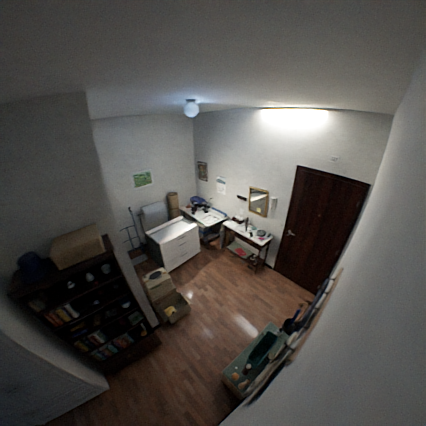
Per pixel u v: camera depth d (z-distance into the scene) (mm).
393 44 273
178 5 272
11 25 162
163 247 2870
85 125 948
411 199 212
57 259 900
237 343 2130
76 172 1028
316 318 758
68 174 994
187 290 2977
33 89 562
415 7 123
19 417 702
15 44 226
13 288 746
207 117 3255
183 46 501
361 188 1711
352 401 91
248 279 3181
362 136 1503
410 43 233
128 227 3358
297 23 321
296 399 217
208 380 1705
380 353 105
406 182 275
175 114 3305
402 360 72
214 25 370
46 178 900
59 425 991
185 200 4428
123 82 851
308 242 2550
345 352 184
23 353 711
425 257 111
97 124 2433
